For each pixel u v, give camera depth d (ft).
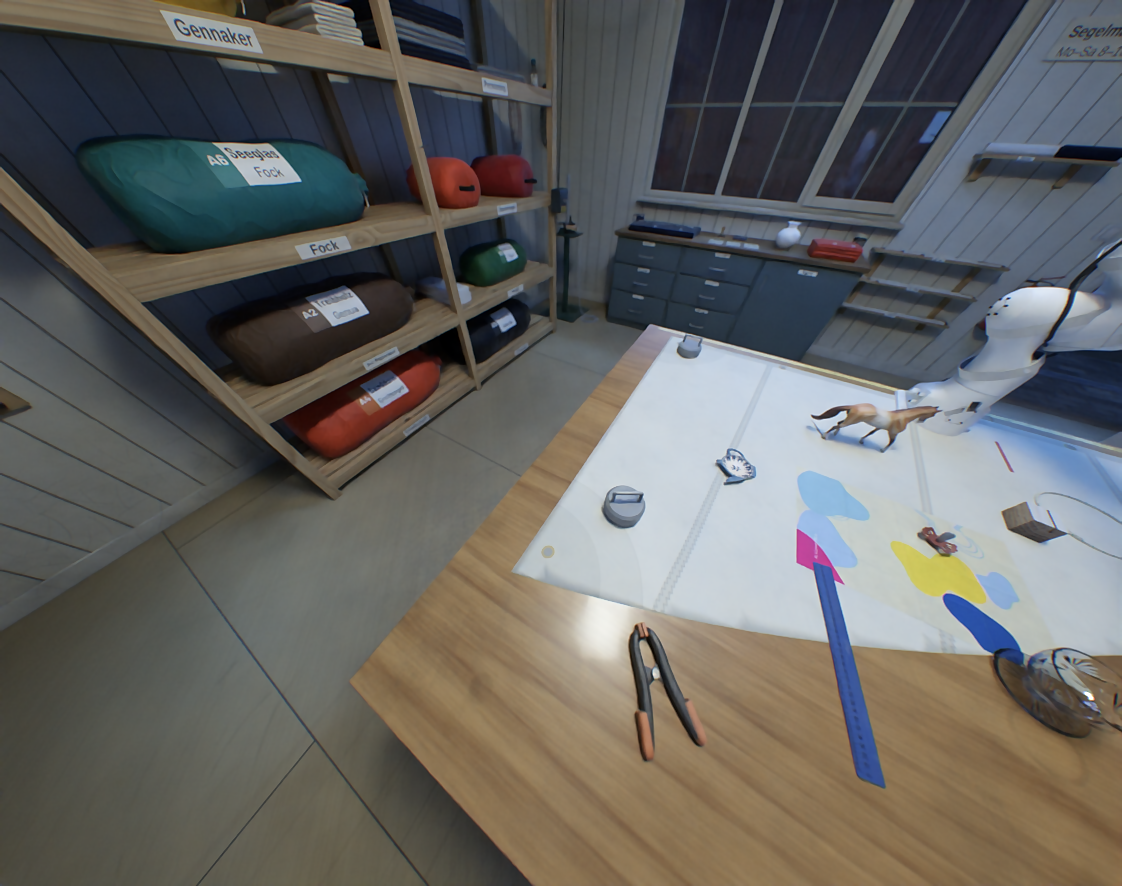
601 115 7.948
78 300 3.227
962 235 6.155
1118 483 2.353
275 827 2.600
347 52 3.075
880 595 1.722
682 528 2.010
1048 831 1.105
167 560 4.249
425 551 4.441
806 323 7.336
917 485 2.304
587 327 9.932
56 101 2.710
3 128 2.555
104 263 2.689
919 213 6.271
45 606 3.776
